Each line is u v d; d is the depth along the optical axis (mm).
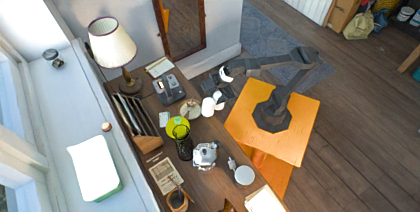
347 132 1997
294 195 1733
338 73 2361
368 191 1727
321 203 1695
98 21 1043
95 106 862
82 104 869
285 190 1743
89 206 668
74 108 860
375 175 1789
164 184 1013
